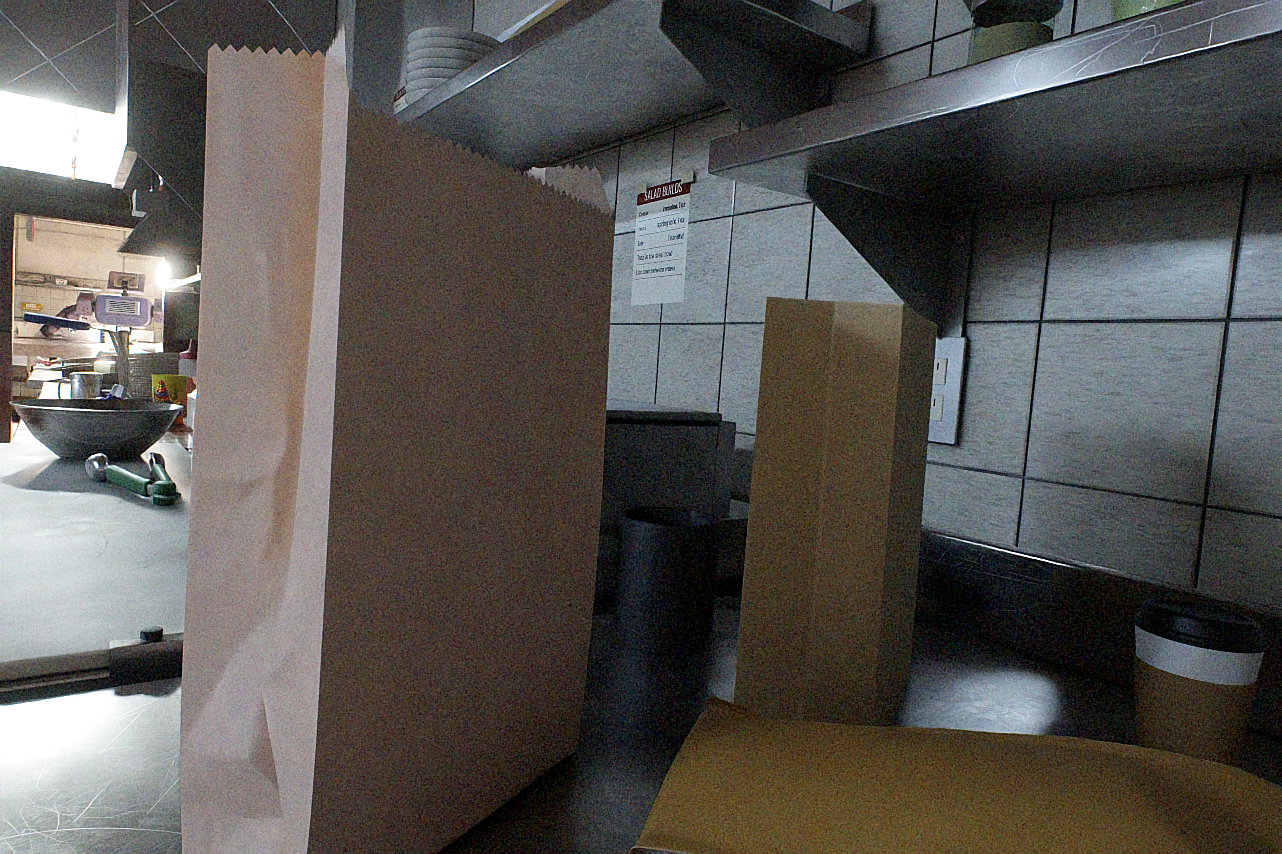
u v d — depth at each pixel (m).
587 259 0.421
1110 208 0.733
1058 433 0.768
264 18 2.739
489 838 0.387
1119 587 0.657
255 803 0.320
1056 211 0.773
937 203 0.813
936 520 0.873
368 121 0.279
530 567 0.395
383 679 0.314
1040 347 0.783
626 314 1.362
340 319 0.278
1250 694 0.466
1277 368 0.632
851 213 0.760
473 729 0.368
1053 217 0.779
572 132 1.351
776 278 1.075
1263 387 0.639
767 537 0.509
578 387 0.424
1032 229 0.792
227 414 0.321
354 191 0.277
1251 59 0.432
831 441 0.501
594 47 0.983
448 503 0.336
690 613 0.648
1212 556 0.665
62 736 0.457
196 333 8.370
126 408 1.480
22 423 1.873
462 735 0.362
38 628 0.581
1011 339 0.807
